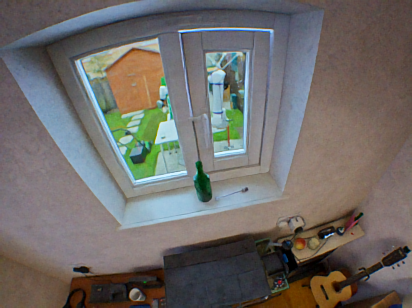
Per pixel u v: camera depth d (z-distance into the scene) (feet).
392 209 2.804
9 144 0.890
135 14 0.865
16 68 0.628
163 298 2.997
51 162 1.173
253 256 2.643
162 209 2.305
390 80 1.333
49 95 0.966
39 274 2.673
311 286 4.719
